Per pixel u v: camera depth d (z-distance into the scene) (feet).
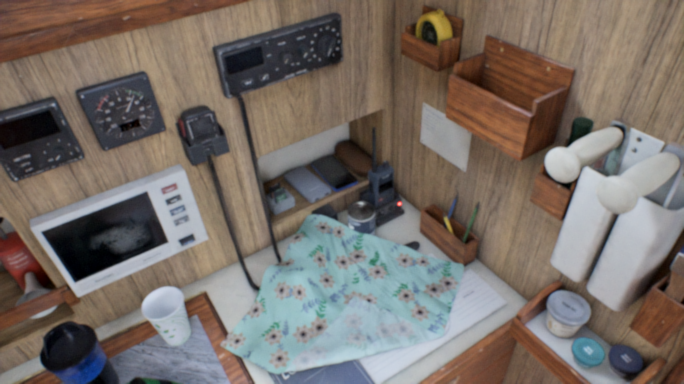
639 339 2.585
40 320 3.160
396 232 3.856
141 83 2.512
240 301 3.409
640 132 2.110
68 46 2.285
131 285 3.263
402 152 3.910
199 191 3.157
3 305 3.277
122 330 3.262
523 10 2.389
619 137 1.898
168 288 3.076
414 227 3.888
